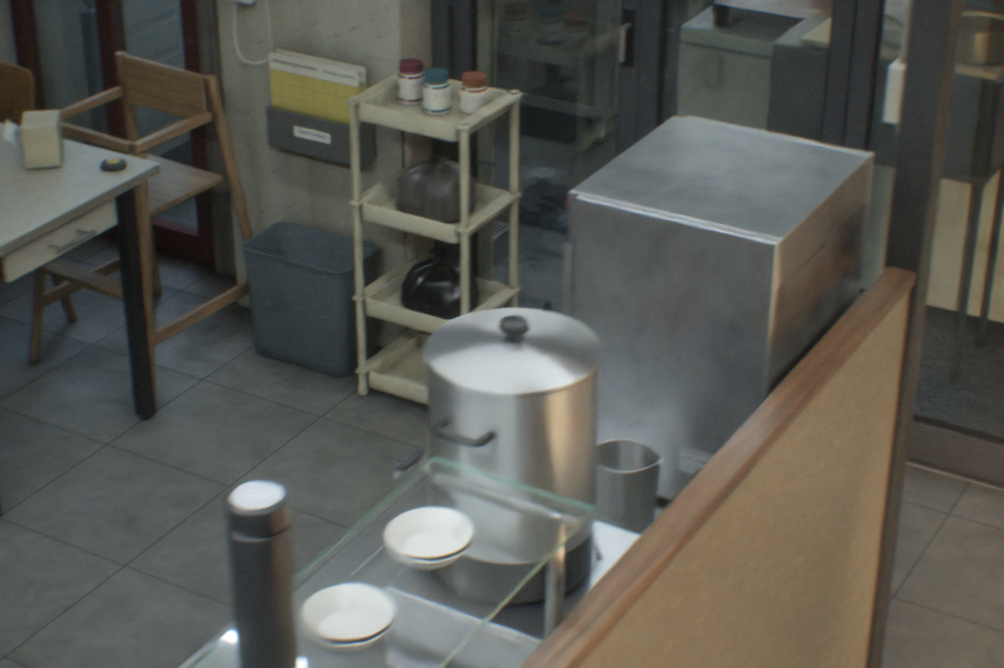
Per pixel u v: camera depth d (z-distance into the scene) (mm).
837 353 2918
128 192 4689
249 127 5278
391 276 5087
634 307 2955
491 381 2456
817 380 2842
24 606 4258
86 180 4580
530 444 2481
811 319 3005
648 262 2906
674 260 2880
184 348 5353
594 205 2915
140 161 4687
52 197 4489
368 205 4835
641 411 3032
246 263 5186
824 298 3039
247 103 5245
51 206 4442
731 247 2817
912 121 3071
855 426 3098
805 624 3122
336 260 5271
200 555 4438
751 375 2893
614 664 2377
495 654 2588
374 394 5120
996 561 4419
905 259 3179
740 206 2894
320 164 5198
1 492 4680
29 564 4404
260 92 5204
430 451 2587
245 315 5536
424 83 4739
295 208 5313
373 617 2103
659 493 3082
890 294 3099
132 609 4248
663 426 3021
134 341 4880
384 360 5136
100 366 5258
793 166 3035
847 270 3113
